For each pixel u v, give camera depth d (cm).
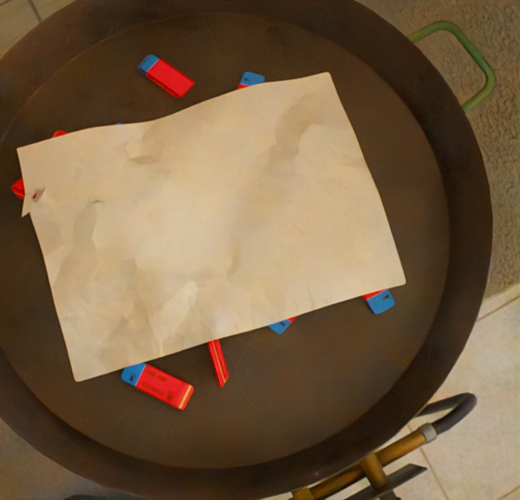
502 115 73.3
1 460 118.7
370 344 52.9
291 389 51.9
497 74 70.2
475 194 52.9
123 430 51.0
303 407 51.5
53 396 51.7
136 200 53.4
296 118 56.6
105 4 58.0
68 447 48.2
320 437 50.9
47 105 58.7
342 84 59.2
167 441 50.8
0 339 52.9
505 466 118.3
